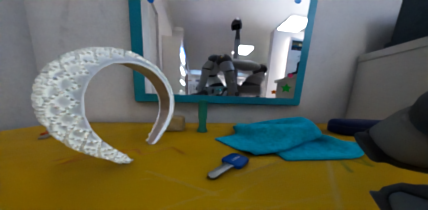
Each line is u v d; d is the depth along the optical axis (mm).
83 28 291
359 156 143
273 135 174
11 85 253
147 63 128
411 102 299
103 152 92
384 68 344
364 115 382
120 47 308
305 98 402
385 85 341
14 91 257
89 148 82
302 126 167
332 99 416
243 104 378
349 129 243
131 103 335
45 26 281
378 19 383
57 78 66
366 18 378
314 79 393
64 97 68
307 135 160
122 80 322
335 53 386
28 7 271
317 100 409
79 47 296
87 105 322
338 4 358
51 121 66
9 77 250
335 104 421
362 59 386
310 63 381
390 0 377
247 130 207
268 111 393
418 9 312
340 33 376
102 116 332
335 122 266
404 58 311
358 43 390
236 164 112
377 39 396
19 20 262
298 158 133
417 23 313
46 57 292
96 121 332
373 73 365
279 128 174
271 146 149
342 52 388
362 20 377
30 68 281
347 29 376
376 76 359
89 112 326
